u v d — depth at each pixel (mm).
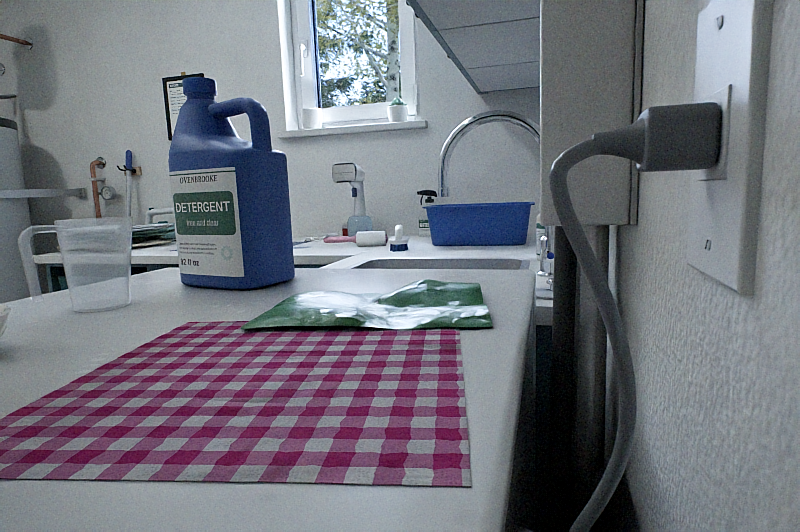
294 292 647
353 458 235
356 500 204
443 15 1040
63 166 2554
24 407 309
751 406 176
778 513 155
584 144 209
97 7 2354
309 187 2195
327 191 2175
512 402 295
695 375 242
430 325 448
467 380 327
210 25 2208
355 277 744
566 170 209
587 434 462
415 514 194
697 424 238
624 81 383
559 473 522
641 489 378
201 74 2240
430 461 230
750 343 177
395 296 551
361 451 241
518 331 434
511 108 1914
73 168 2538
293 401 302
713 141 189
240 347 416
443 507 197
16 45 2519
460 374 336
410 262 1372
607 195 399
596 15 382
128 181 2393
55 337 472
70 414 296
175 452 247
